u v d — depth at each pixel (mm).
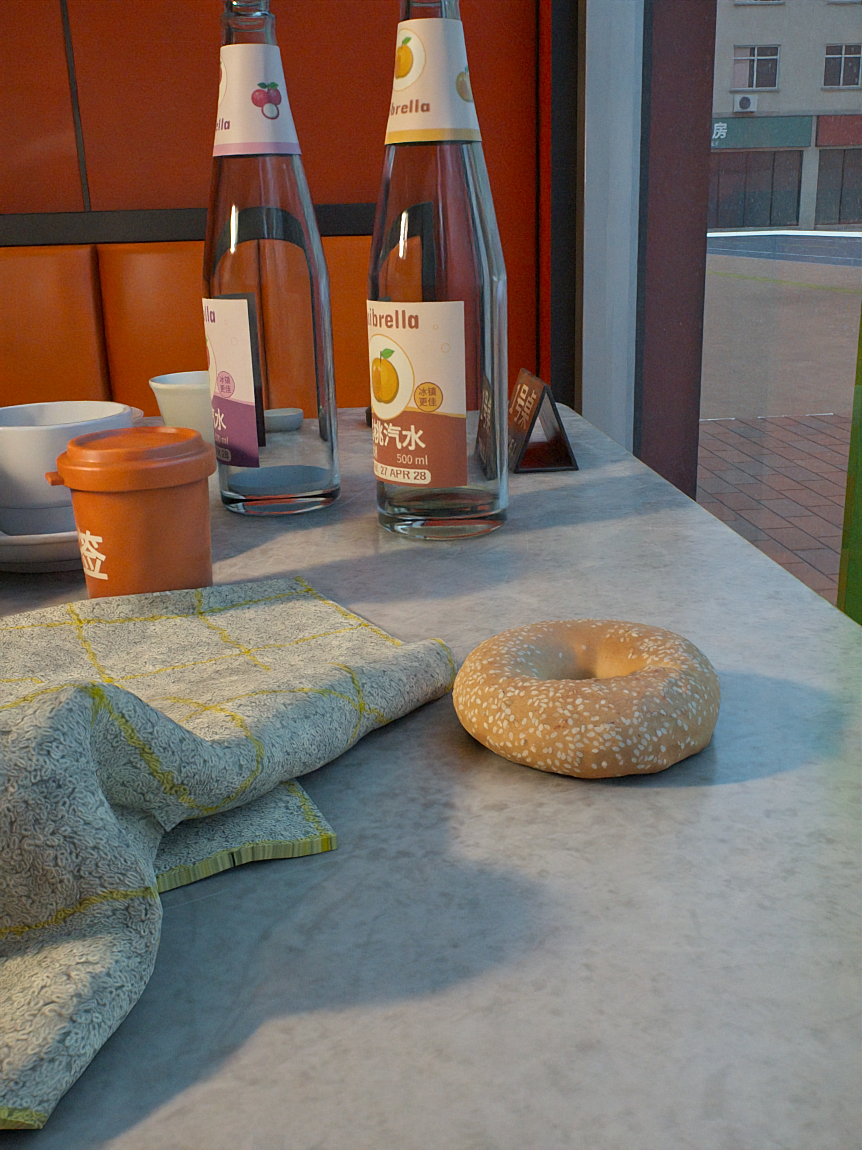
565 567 544
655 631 380
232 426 640
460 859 300
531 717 337
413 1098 219
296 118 1491
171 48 1453
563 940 265
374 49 1475
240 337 621
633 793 331
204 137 1488
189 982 255
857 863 293
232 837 302
